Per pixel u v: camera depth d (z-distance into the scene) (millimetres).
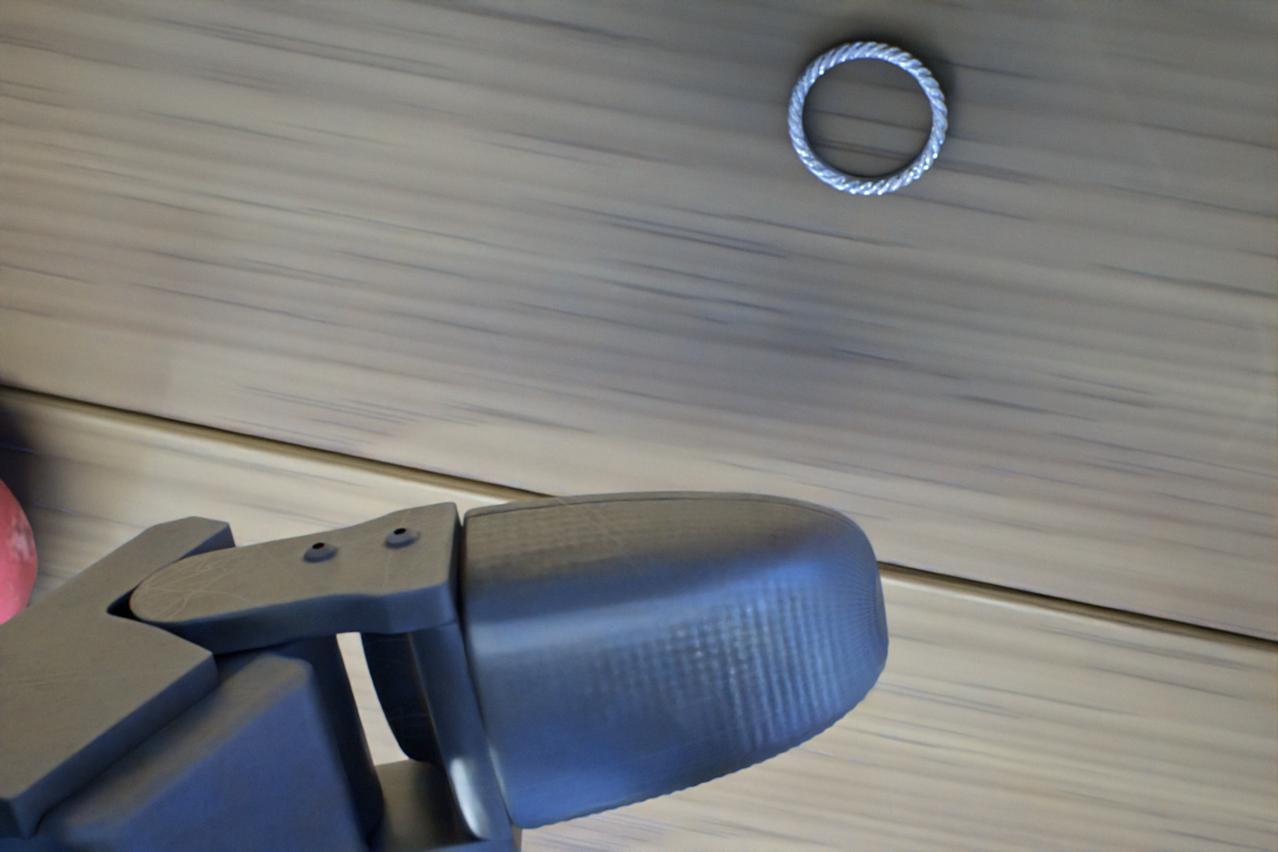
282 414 333
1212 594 323
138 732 157
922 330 306
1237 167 284
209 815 156
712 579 166
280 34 297
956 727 346
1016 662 336
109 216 318
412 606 164
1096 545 321
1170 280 295
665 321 312
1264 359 299
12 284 328
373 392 328
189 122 307
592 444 327
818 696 172
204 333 327
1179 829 350
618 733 169
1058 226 293
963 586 331
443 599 164
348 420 332
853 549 171
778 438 320
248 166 310
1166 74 279
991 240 296
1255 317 296
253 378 330
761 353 313
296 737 162
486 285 314
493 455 331
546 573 167
